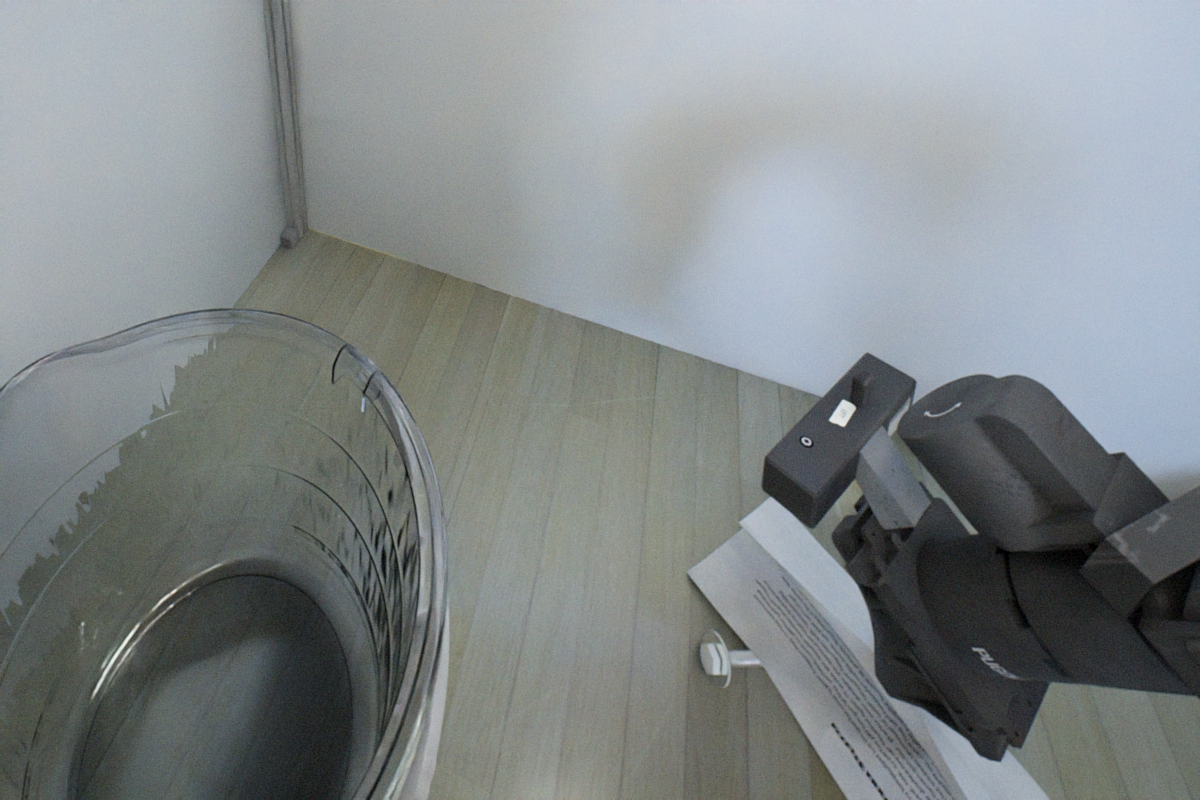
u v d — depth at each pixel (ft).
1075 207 1.777
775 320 2.290
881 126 1.869
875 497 1.253
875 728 1.625
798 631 1.783
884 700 1.670
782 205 2.088
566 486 2.087
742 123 2.016
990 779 1.454
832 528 2.003
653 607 1.826
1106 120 1.661
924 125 1.826
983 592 1.097
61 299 1.771
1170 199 1.687
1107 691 1.697
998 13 1.644
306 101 2.646
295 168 2.762
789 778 1.551
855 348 2.223
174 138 2.088
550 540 1.958
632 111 2.134
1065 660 1.001
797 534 1.840
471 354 2.474
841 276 2.123
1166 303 1.801
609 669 1.711
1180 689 0.905
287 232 2.895
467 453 2.166
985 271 1.944
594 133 2.223
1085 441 1.016
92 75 1.726
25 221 1.614
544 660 1.723
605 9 2.015
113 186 1.875
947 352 2.105
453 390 2.351
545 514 2.018
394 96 2.468
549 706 1.648
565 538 1.964
